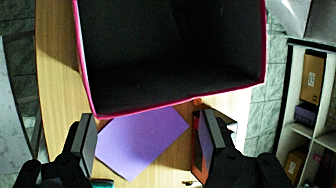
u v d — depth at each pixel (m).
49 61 0.509
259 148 2.210
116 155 0.625
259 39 0.382
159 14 0.569
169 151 0.696
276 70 2.027
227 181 0.100
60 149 0.572
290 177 2.212
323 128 1.839
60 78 0.530
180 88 0.386
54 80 0.525
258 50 0.390
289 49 2.012
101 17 0.517
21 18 1.188
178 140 0.697
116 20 0.533
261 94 2.025
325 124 1.825
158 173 0.703
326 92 1.712
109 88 0.414
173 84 0.408
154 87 0.394
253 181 0.118
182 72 0.479
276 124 2.217
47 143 0.554
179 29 0.595
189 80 0.424
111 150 0.615
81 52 0.273
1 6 1.112
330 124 1.775
